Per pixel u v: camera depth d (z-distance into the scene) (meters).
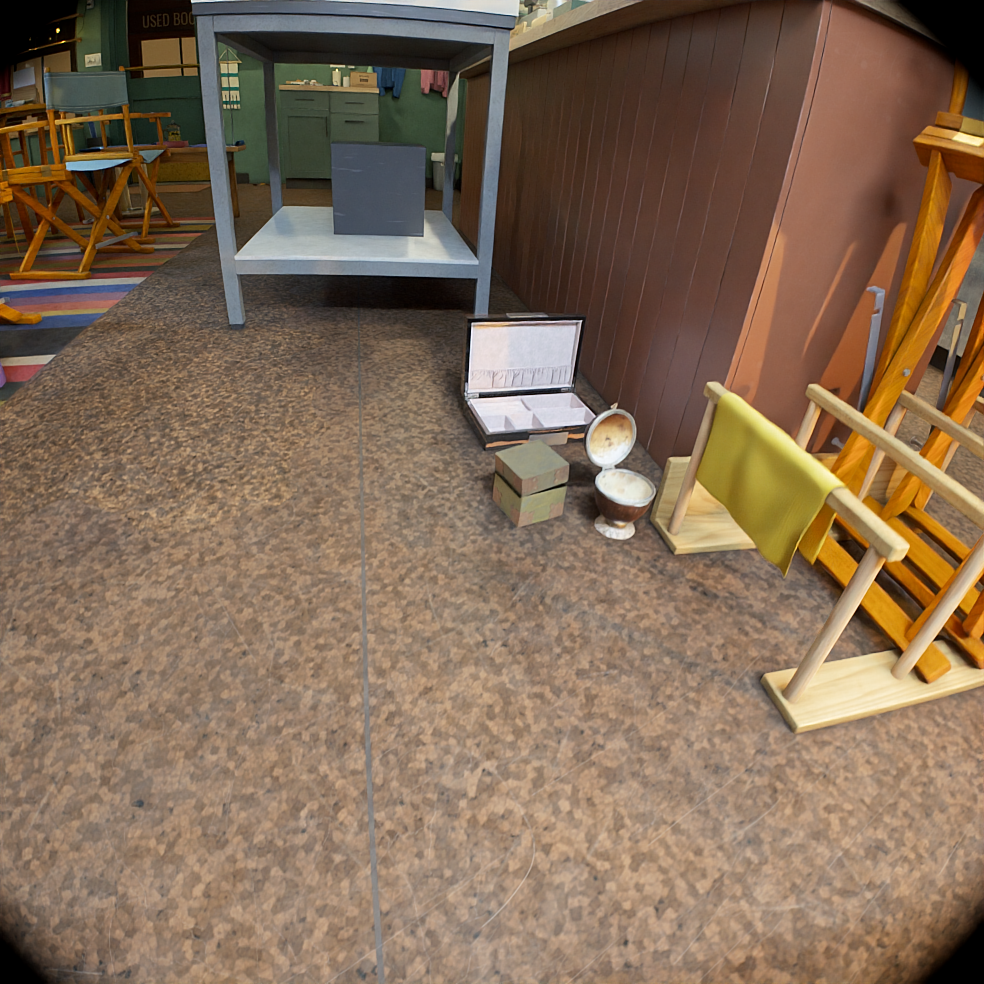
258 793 0.598
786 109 0.784
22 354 1.545
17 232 3.175
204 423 1.265
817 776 0.660
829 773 0.664
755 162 0.871
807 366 1.021
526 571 0.938
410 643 0.794
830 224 0.866
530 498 1.010
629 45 1.242
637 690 0.757
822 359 1.018
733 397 0.832
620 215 1.377
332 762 0.639
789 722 0.719
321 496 1.068
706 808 0.623
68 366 1.484
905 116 0.775
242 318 1.770
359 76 4.648
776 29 0.771
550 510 1.055
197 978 0.443
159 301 2.002
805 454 0.699
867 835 0.596
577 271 1.681
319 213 2.414
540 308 2.055
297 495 1.065
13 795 0.550
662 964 0.487
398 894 0.528
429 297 2.245
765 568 0.993
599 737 0.693
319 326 1.863
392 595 0.868
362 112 4.771
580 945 0.500
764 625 0.875
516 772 0.648
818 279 0.921
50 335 1.680
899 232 0.893
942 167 0.682
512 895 0.536
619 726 0.708
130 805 0.567
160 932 0.470
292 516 1.011
